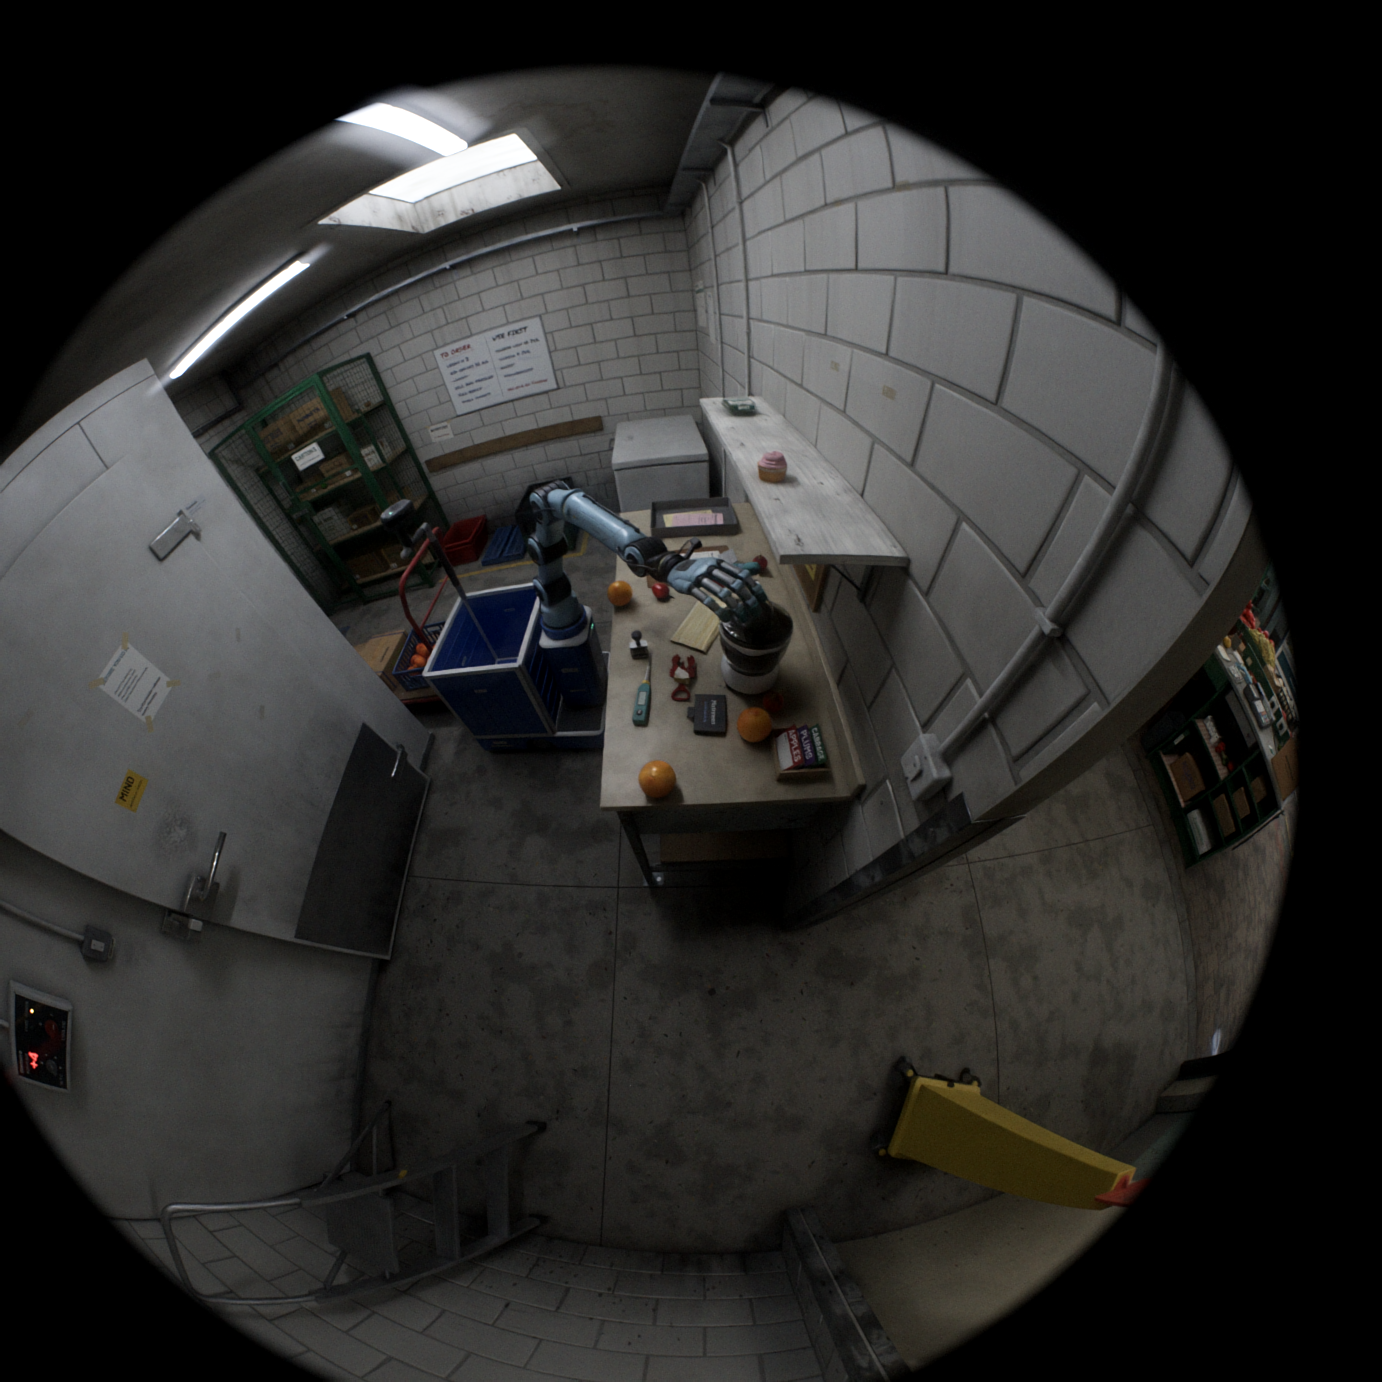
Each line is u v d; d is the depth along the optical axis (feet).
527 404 8.326
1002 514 0.979
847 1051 3.856
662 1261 2.666
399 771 6.124
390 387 7.511
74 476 1.156
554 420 8.737
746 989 4.548
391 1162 3.751
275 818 3.763
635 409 8.434
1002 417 0.801
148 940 2.165
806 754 2.752
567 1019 4.716
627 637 3.900
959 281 0.605
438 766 7.253
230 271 1.619
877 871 2.307
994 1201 1.974
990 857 4.583
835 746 2.913
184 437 2.203
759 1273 2.238
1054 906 3.900
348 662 5.346
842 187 0.720
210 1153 1.844
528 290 5.778
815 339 1.940
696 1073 4.109
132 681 2.121
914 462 1.442
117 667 1.961
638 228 4.496
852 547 1.773
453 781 7.012
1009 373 0.666
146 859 2.190
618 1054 4.387
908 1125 2.839
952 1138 2.162
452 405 8.194
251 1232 1.483
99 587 1.670
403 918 5.800
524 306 6.117
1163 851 3.415
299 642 4.400
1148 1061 1.879
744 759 3.004
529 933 5.413
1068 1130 2.099
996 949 3.928
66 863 1.415
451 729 7.671
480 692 5.544
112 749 1.943
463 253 4.803
